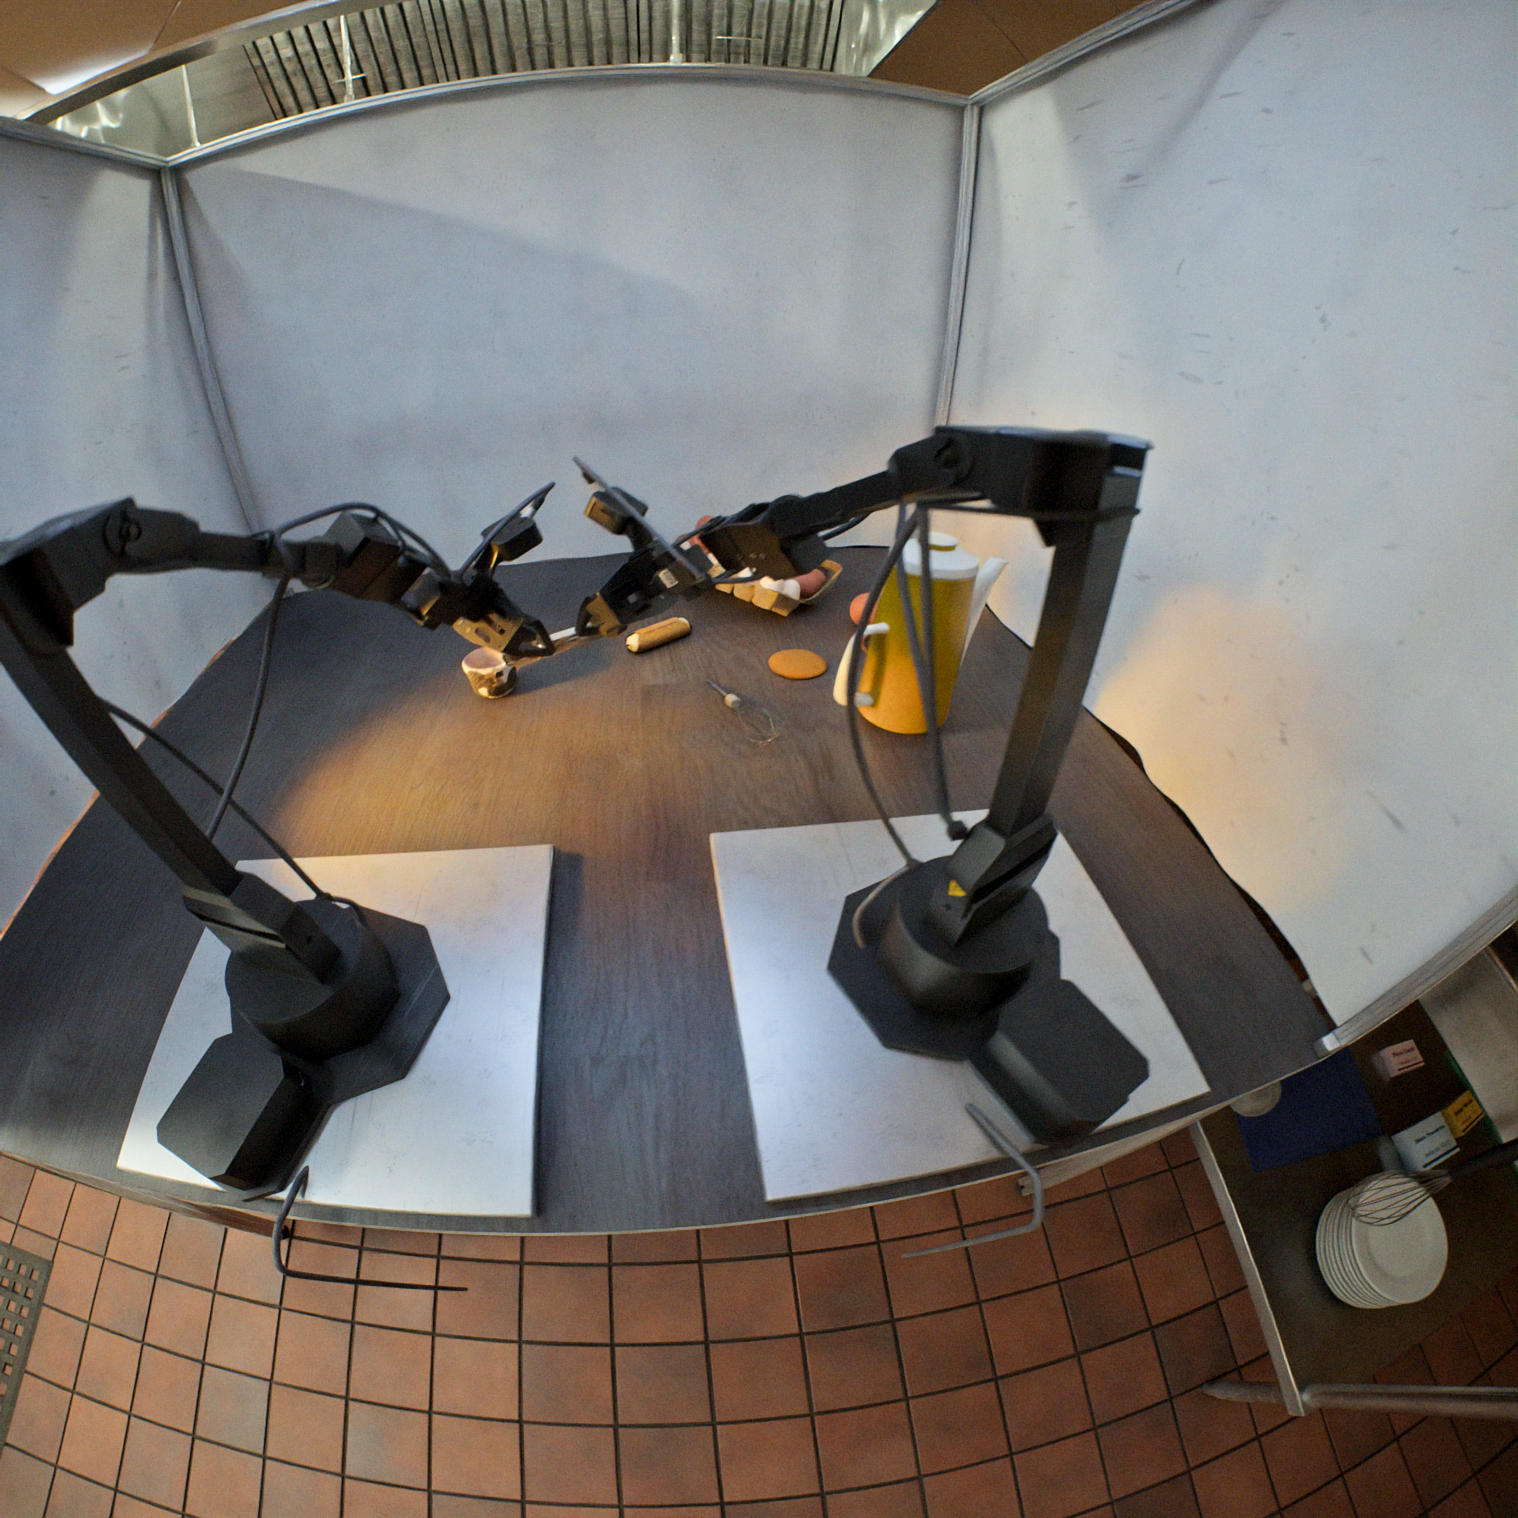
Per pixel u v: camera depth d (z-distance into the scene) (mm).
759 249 887
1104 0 593
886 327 1013
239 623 1096
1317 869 485
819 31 827
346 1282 359
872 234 872
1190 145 368
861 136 724
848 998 486
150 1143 345
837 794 709
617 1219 366
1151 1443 531
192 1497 397
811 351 1042
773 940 539
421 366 966
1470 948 287
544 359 994
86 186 417
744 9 768
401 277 833
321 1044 409
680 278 911
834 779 730
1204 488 564
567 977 524
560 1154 402
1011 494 250
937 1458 584
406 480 1116
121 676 767
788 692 873
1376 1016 370
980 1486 532
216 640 1026
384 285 833
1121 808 687
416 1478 528
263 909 349
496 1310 798
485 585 572
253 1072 366
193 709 871
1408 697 369
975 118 670
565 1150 405
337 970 414
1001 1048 415
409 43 746
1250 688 558
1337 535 412
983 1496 517
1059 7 628
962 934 425
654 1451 616
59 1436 393
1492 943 364
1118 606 752
